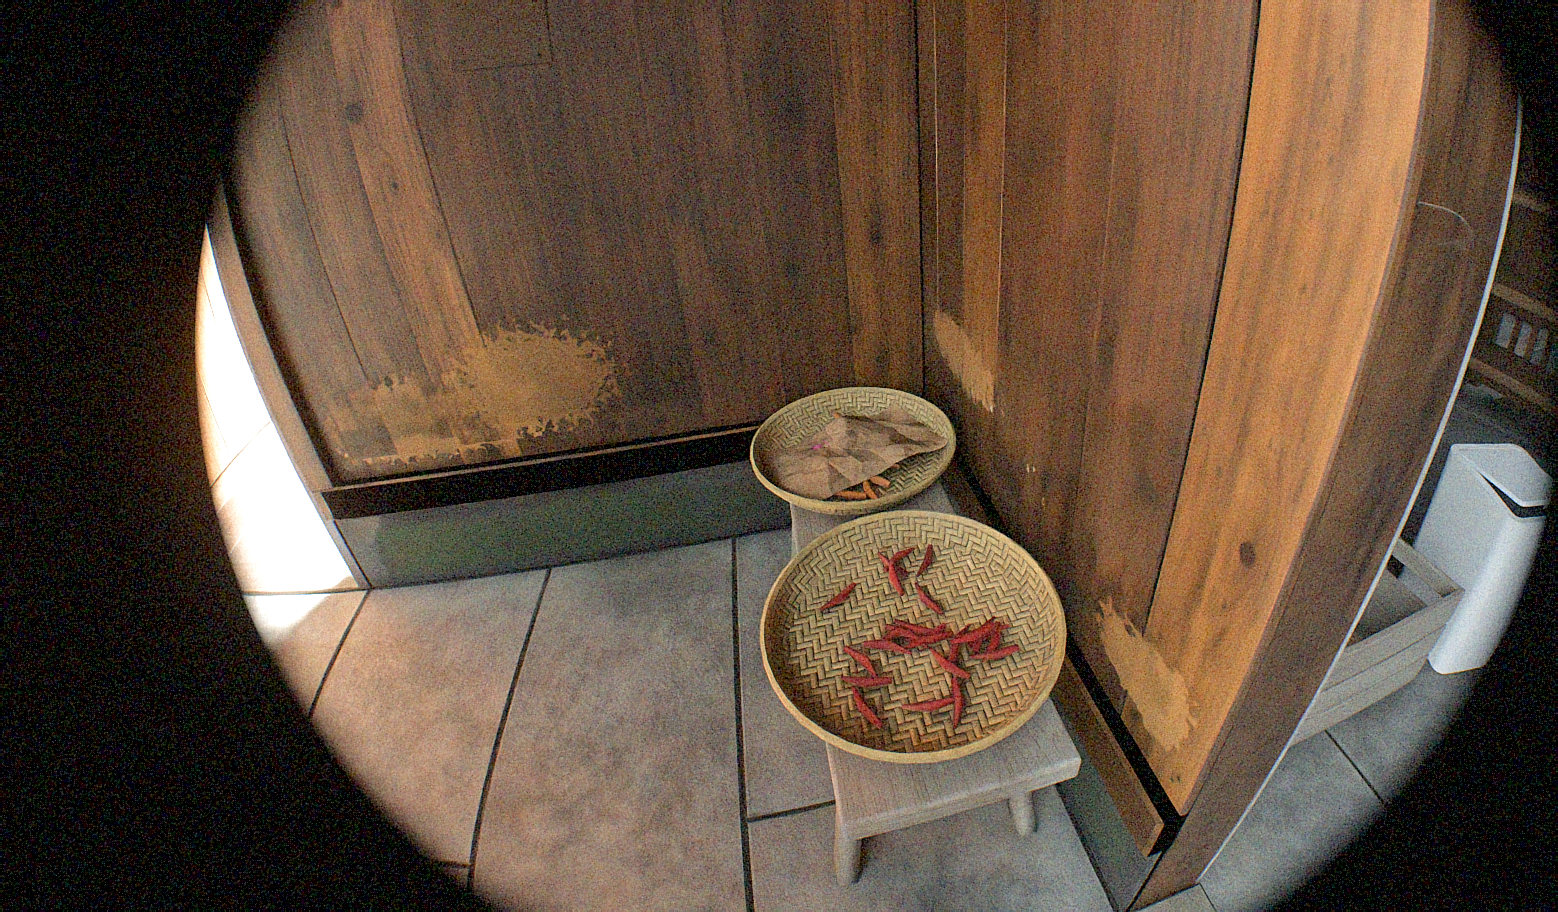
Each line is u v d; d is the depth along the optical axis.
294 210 0.867
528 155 0.935
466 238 0.962
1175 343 0.466
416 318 0.992
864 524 0.816
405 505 1.102
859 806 0.510
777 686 0.588
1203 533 0.459
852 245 1.124
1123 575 0.587
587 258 1.024
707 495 1.275
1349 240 0.303
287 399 0.962
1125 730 0.607
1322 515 0.353
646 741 0.896
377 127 0.858
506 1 0.836
